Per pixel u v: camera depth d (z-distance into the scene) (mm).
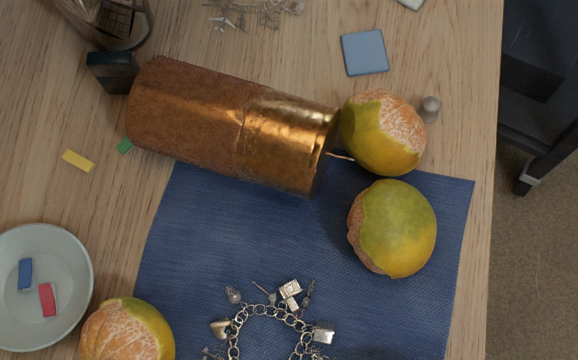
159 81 456
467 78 532
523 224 1251
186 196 507
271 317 477
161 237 498
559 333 1187
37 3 569
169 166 517
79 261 480
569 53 1008
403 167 459
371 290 480
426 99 505
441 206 498
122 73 499
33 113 536
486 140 515
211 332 475
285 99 453
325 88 534
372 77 535
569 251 1232
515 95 1098
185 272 490
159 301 484
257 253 492
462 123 520
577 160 1287
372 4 556
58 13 565
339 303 478
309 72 539
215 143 448
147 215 505
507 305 1205
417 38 545
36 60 551
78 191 514
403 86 532
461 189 502
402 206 431
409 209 432
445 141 516
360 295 480
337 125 486
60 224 506
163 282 488
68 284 485
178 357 470
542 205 1262
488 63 535
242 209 502
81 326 481
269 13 556
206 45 550
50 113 535
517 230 1248
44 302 475
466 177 506
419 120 459
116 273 492
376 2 557
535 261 1229
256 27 554
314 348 469
